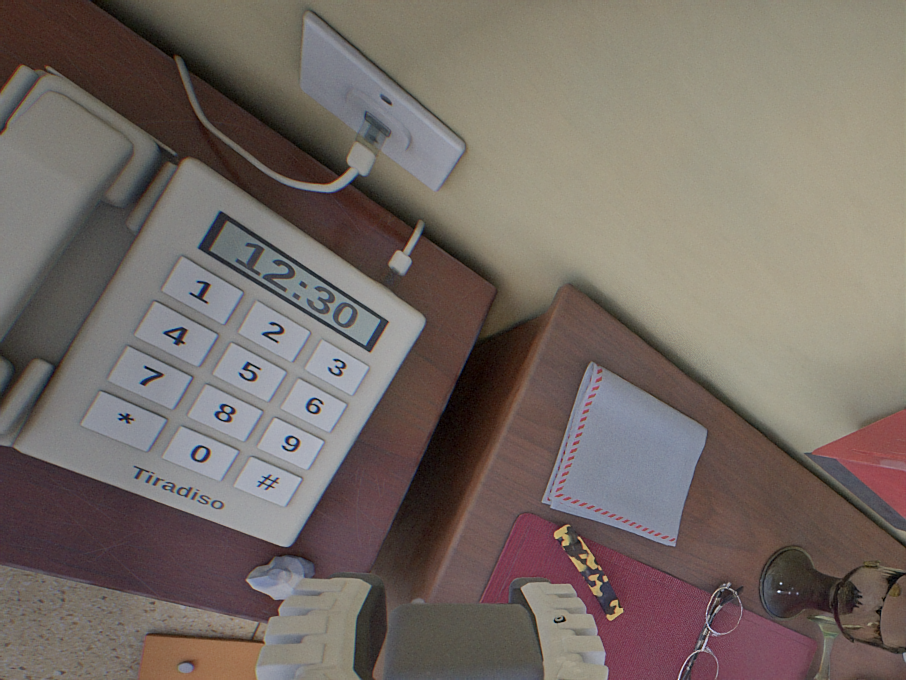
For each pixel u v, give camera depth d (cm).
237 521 40.5
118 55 34.2
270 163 39.4
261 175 39.2
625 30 24.1
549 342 44.1
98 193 31.3
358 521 47.0
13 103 30.1
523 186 37.1
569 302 44.4
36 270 30.2
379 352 41.8
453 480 55.2
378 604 16.3
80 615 85.1
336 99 34.5
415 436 48.4
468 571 43.7
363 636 14.5
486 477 43.2
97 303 33.5
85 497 37.1
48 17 32.4
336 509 45.9
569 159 33.0
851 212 28.9
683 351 51.6
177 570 40.6
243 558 42.8
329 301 39.1
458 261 47.8
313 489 42.4
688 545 56.8
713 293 40.7
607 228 38.1
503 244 45.3
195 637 93.4
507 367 55.1
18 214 29.3
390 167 40.8
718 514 58.5
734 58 23.5
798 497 65.7
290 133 41.5
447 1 26.0
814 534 68.8
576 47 25.8
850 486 51.0
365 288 40.0
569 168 33.8
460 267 47.9
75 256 33.4
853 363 42.6
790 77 23.4
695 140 28.3
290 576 43.4
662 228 35.9
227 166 38.1
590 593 50.6
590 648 16.5
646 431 50.3
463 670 8.9
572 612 18.4
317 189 34.9
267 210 36.1
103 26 33.7
